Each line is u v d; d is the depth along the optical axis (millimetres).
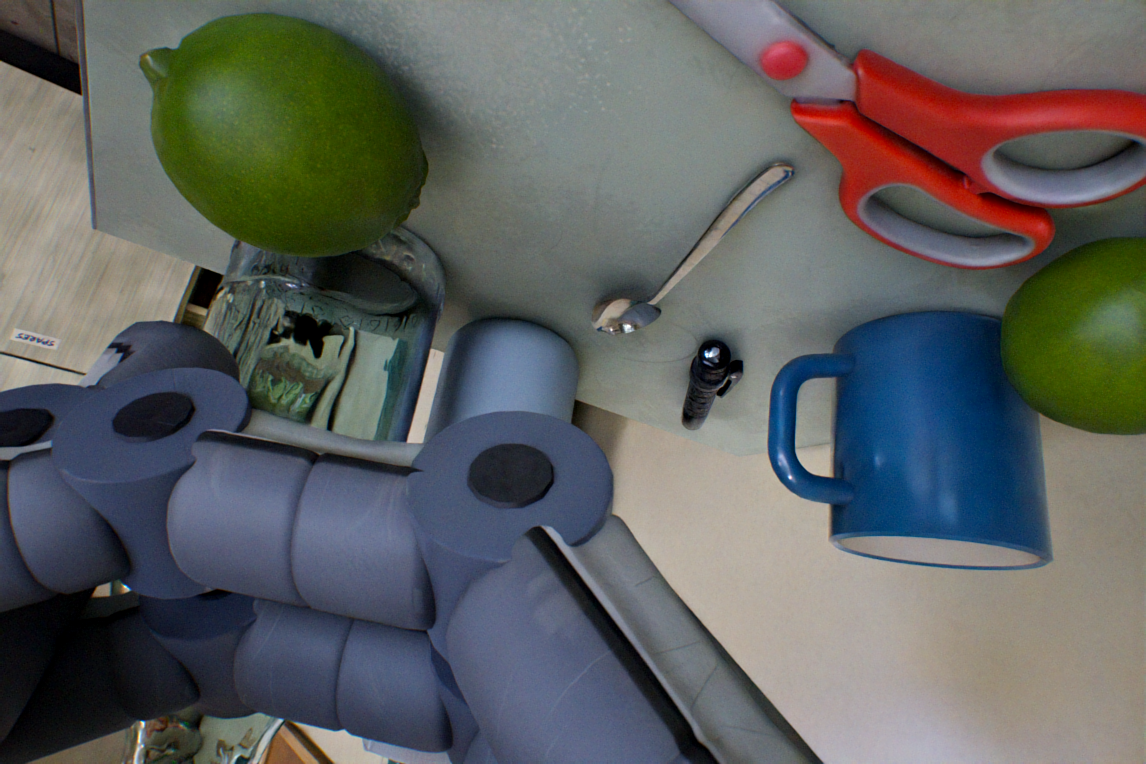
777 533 493
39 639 65
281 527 56
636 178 230
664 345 358
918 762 364
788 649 453
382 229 191
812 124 179
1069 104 164
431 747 70
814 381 372
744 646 484
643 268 286
